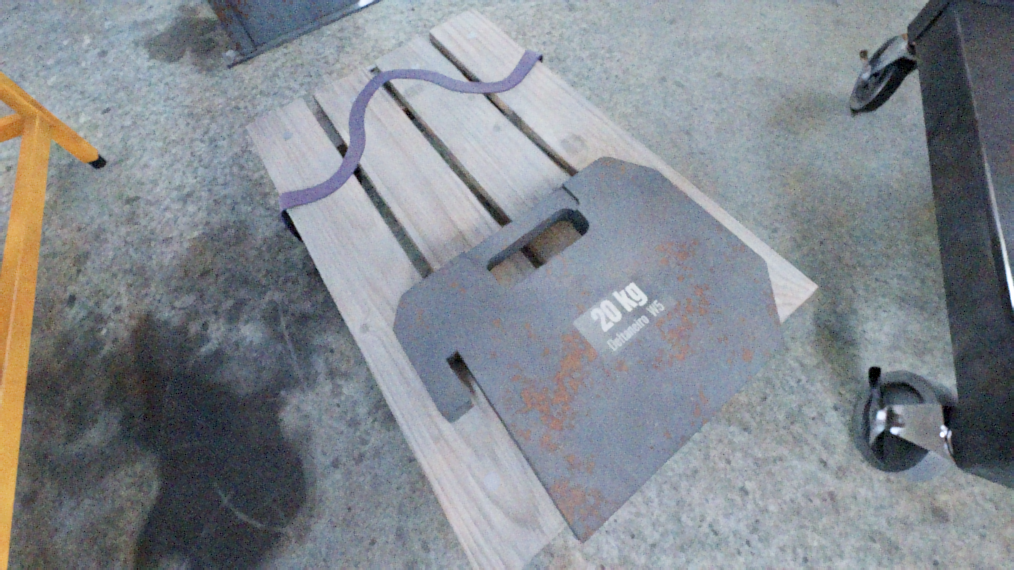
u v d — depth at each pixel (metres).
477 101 0.596
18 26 1.115
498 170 0.530
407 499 0.498
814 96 0.761
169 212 0.750
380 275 0.469
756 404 0.518
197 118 0.871
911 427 0.407
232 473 0.528
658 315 0.384
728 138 0.729
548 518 0.344
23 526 0.517
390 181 0.536
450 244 0.482
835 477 0.474
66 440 0.565
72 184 0.805
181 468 0.536
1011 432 0.314
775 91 0.775
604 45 0.879
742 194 0.670
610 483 0.322
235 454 0.539
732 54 0.834
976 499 0.454
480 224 0.492
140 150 0.837
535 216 0.455
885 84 0.652
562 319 0.390
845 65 0.793
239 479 0.524
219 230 0.721
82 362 0.620
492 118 0.577
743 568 0.441
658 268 0.407
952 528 0.443
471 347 0.383
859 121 0.724
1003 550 0.431
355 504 0.500
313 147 0.577
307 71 0.918
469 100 0.598
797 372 0.532
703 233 0.422
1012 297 0.355
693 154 0.718
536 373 0.367
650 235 0.426
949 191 0.446
